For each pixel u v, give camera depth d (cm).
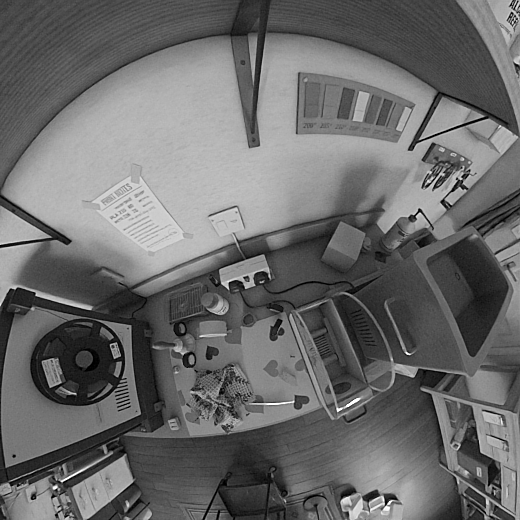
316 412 97.3
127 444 71.5
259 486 58.2
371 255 52.8
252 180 28.2
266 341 42.0
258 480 69.7
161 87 7.4
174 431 29.5
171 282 48.1
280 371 38.3
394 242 47.2
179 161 18.4
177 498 51.1
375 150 26.1
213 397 31.1
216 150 19.5
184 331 42.3
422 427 75.2
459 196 56.8
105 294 37.3
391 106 14.6
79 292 28.7
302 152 24.7
